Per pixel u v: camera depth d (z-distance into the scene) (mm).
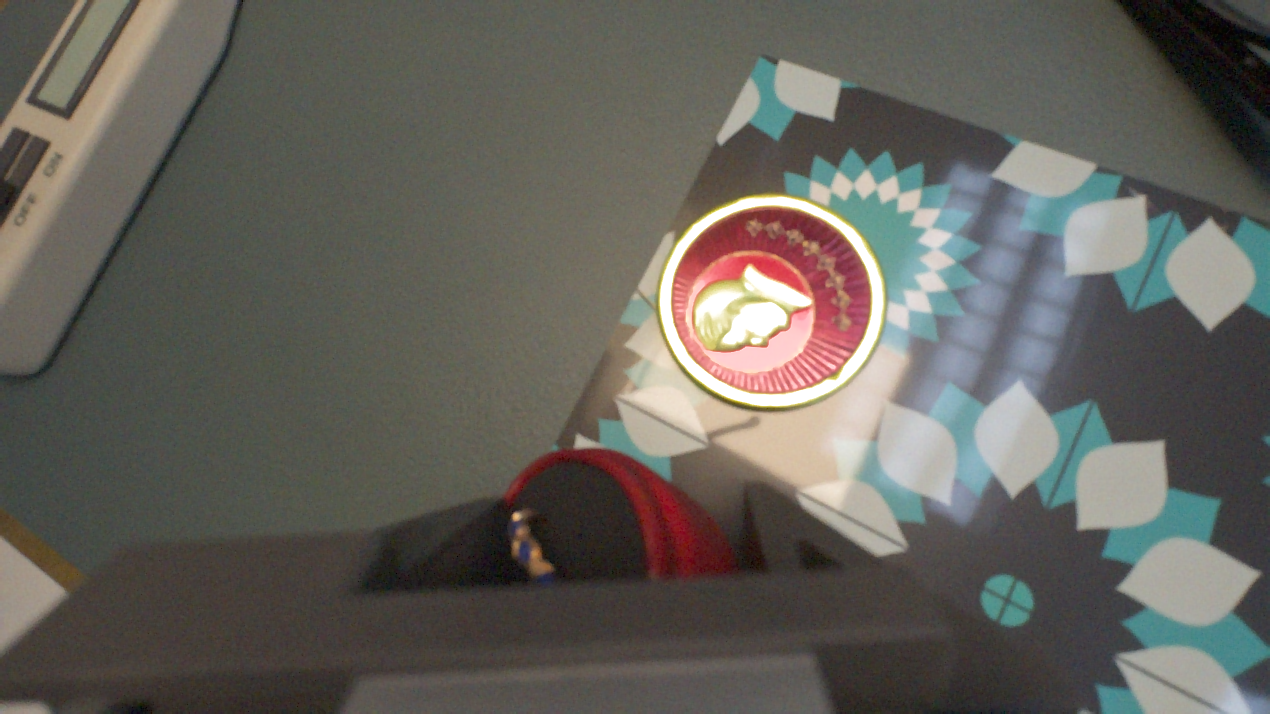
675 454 140
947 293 137
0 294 160
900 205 143
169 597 53
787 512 95
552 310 154
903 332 137
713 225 146
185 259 178
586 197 159
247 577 55
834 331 136
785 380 135
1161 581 119
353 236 169
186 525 160
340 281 167
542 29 173
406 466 153
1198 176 134
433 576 71
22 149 167
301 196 175
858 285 137
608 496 103
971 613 123
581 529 102
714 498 137
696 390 143
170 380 170
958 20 151
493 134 168
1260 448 120
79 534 165
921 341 136
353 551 57
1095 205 135
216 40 186
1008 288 135
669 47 164
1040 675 65
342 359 162
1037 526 124
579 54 169
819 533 89
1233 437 122
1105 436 126
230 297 173
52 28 208
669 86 162
